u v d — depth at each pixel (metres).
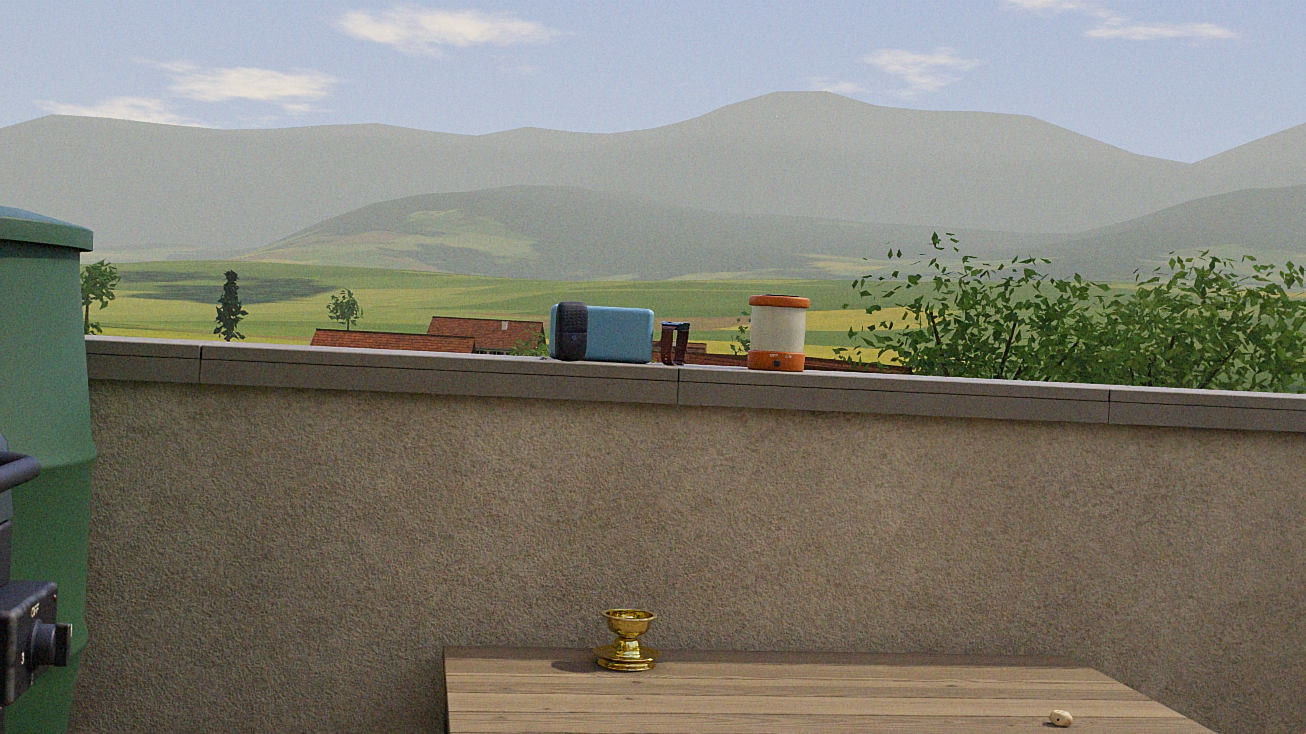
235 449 2.113
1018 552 2.313
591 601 2.205
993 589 2.308
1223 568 2.371
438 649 2.170
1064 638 2.331
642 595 2.217
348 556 2.144
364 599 2.150
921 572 2.288
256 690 2.129
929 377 2.402
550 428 2.186
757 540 2.243
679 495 2.221
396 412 2.148
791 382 2.212
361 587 2.149
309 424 2.128
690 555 2.227
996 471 2.302
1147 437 2.341
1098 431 2.328
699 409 2.221
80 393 1.760
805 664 2.139
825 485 2.258
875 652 2.280
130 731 2.103
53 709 1.726
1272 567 2.385
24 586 1.406
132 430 2.089
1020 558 2.314
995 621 2.311
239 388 2.111
